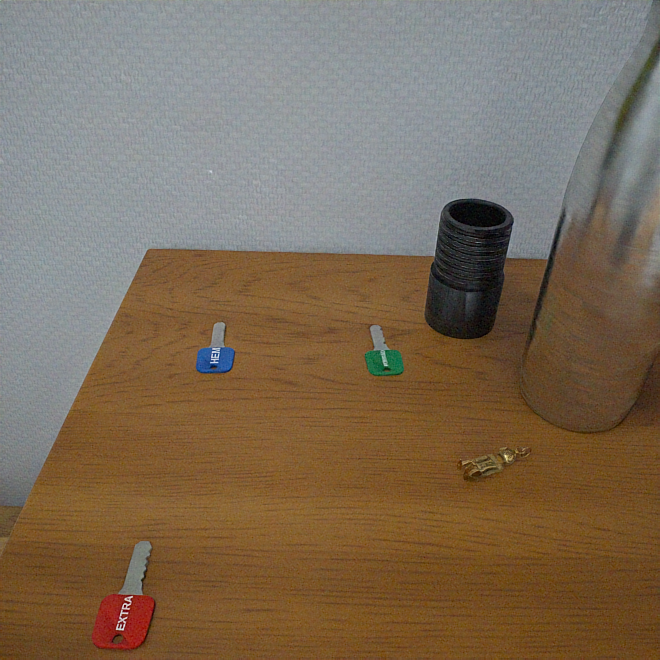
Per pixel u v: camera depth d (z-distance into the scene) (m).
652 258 0.297
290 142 0.492
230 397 0.392
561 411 0.366
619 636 0.276
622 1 0.427
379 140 0.490
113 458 0.351
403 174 0.506
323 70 0.459
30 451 0.716
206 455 0.354
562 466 0.353
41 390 0.658
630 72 0.277
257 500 0.331
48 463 0.347
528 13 0.433
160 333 0.441
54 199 0.525
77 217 0.535
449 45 0.447
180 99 0.474
